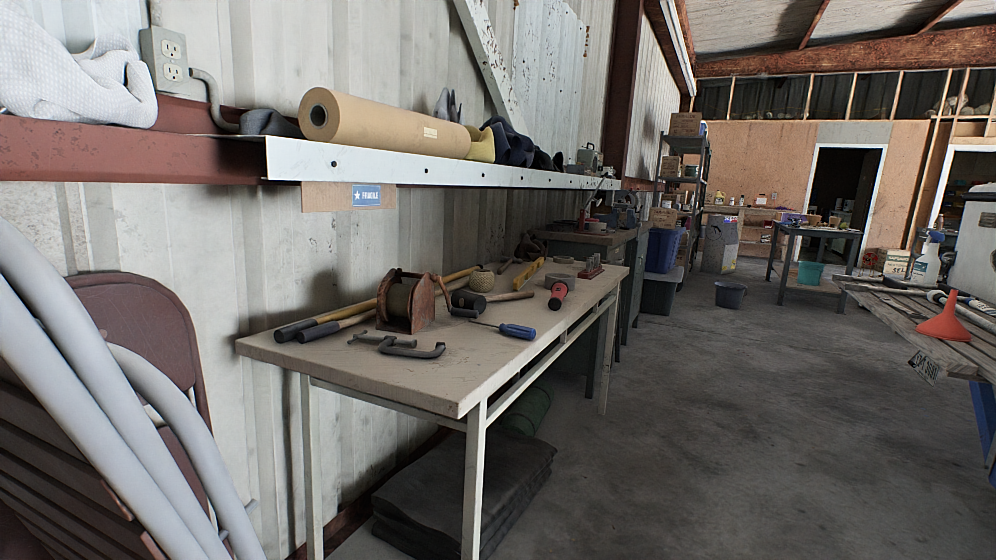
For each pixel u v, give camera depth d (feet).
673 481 6.255
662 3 14.673
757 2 21.618
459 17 5.858
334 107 2.936
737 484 6.266
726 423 7.910
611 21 12.446
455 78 6.004
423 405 2.786
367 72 4.540
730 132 28.595
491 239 7.609
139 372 1.190
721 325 13.747
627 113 12.669
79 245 2.753
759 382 9.717
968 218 7.366
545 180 6.275
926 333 4.565
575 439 7.156
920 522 5.715
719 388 9.310
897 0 21.749
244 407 3.894
